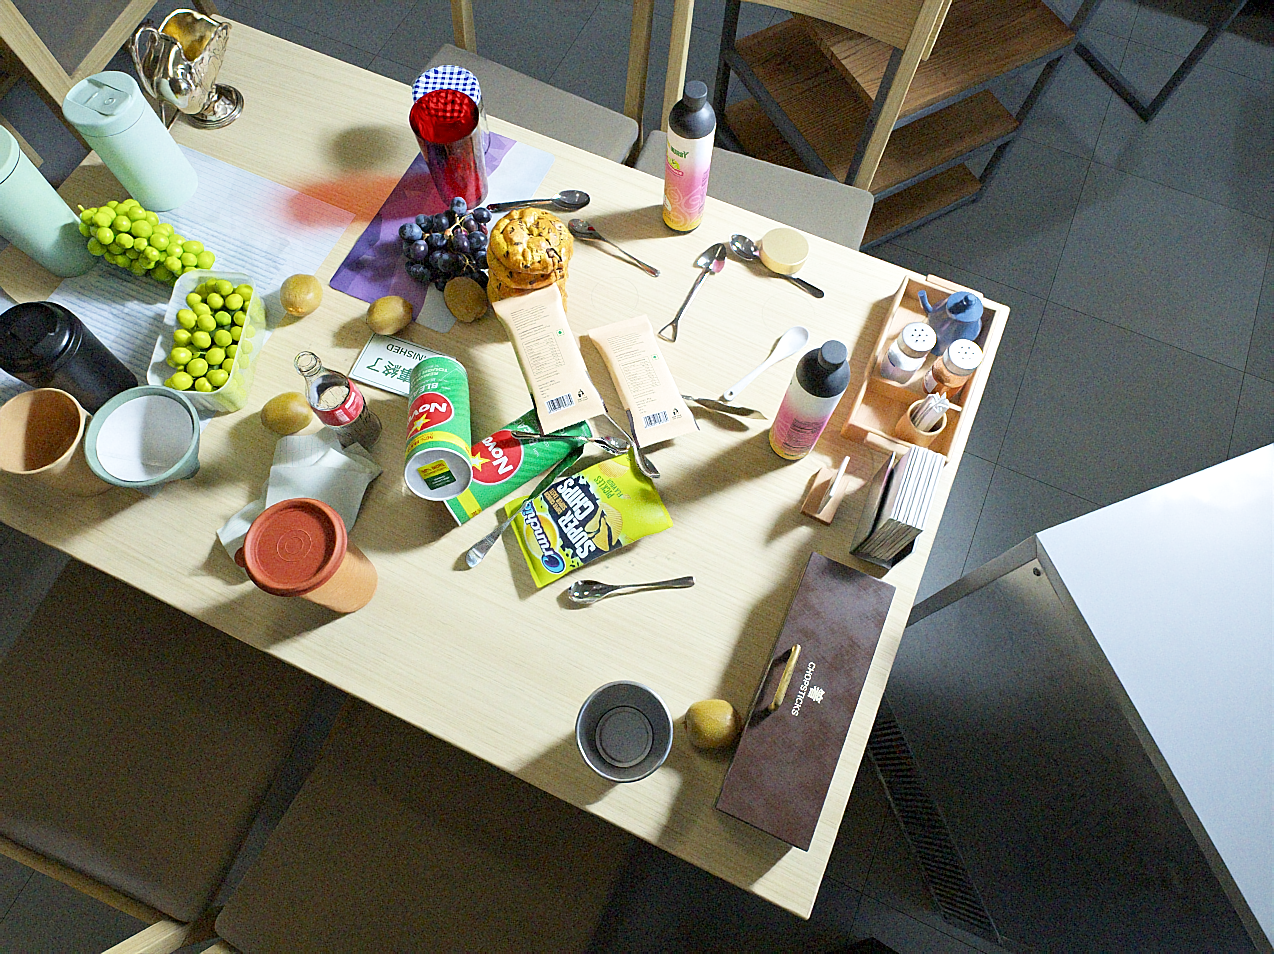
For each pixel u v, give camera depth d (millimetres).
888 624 859
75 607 1137
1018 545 789
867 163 1392
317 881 1016
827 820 790
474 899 1011
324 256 1019
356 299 997
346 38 2120
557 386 859
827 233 1379
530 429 864
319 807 1047
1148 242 1912
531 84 1492
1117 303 1851
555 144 1087
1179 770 681
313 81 1123
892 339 977
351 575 778
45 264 973
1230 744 689
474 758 1071
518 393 953
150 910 1043
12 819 1039
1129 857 784
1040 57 1512
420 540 887
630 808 792
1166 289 1866
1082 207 1947
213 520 893
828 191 1411
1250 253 1904
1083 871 876
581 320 990
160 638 1123
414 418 821
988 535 1648
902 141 1689
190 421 847
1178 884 724
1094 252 1901
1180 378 1783
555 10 2164
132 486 806
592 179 1067
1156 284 1870
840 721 765
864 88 1451
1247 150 2015
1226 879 661
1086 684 757
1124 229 1925
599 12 2163
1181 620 727
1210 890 684
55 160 1967
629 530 854
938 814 1258
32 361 809
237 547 861
